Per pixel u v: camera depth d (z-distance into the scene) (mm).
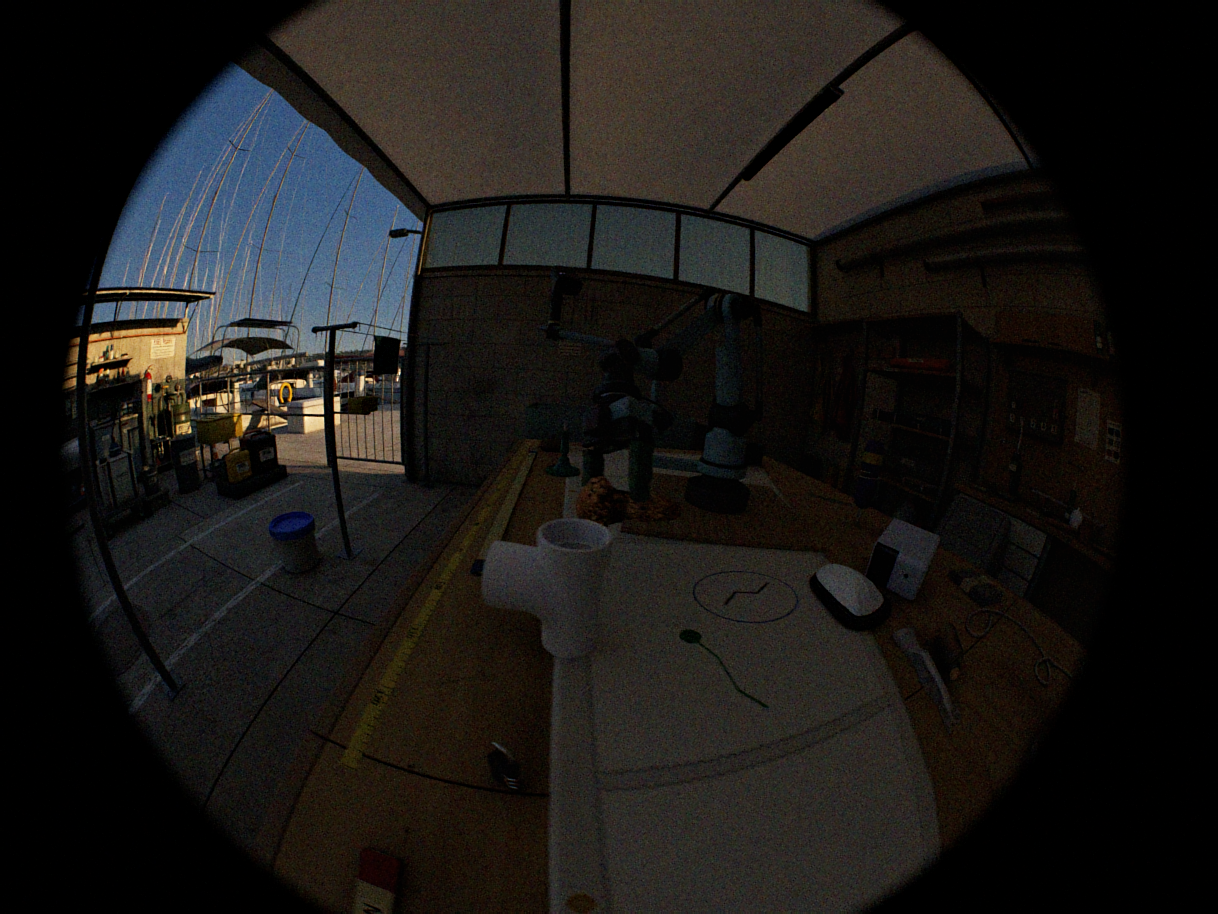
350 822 76
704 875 77
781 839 91
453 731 197
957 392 1034
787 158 1475
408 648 279
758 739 198
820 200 1859
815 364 3050
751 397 3098
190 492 1580
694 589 449
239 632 731
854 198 1621
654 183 2227
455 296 2717
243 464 1944
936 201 1013
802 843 80
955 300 1188
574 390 2989
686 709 244
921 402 1678
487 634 328
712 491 723
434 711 212
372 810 96
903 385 1860
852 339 2439
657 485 892
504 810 134
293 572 1290
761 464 1298
